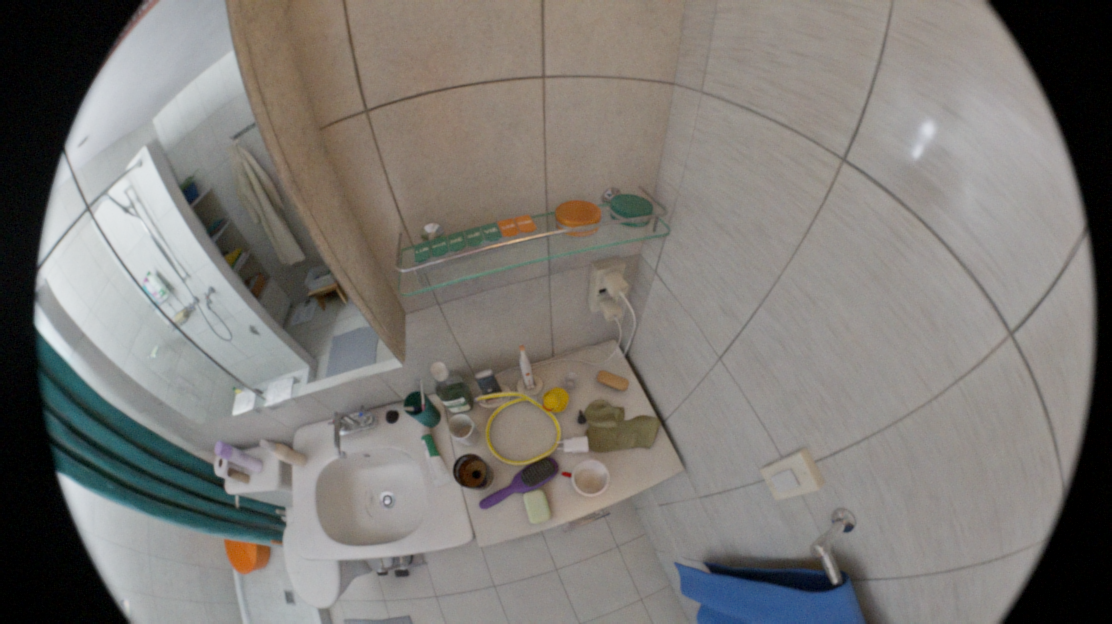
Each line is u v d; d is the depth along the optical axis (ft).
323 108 0.757
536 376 2.814
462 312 2.061
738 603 1.201
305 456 2.068
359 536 1.982
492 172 1.364
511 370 2.888
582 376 2.858
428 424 2.379
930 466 0.414
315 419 2.334
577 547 3.912
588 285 2.343
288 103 0.543
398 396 2.569
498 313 2.213
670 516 2.932
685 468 2.380
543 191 1.561
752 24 0.633
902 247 0.513
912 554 0.363
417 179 1.229
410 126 1.017
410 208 1.329
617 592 3.387
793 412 1.146
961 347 0.337
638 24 0.919
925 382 0.479
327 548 1.576
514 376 2.845
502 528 1.952
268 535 2.336
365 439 2.322
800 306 1.019
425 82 0.891
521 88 1.069
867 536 0.635
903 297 0.547
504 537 1.905
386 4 0.545
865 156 0.534
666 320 2.170
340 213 1.032
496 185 1.430
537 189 1.538
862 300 0.718
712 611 1.700
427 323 2.005
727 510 1.804
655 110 1.343
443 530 1.893
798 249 0.956
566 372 2.884
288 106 0.548
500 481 2.204
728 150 1.121
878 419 0.680
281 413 2.040
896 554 0.444
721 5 0.685
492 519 1.994
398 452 2.397
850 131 0.544
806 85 0.606
